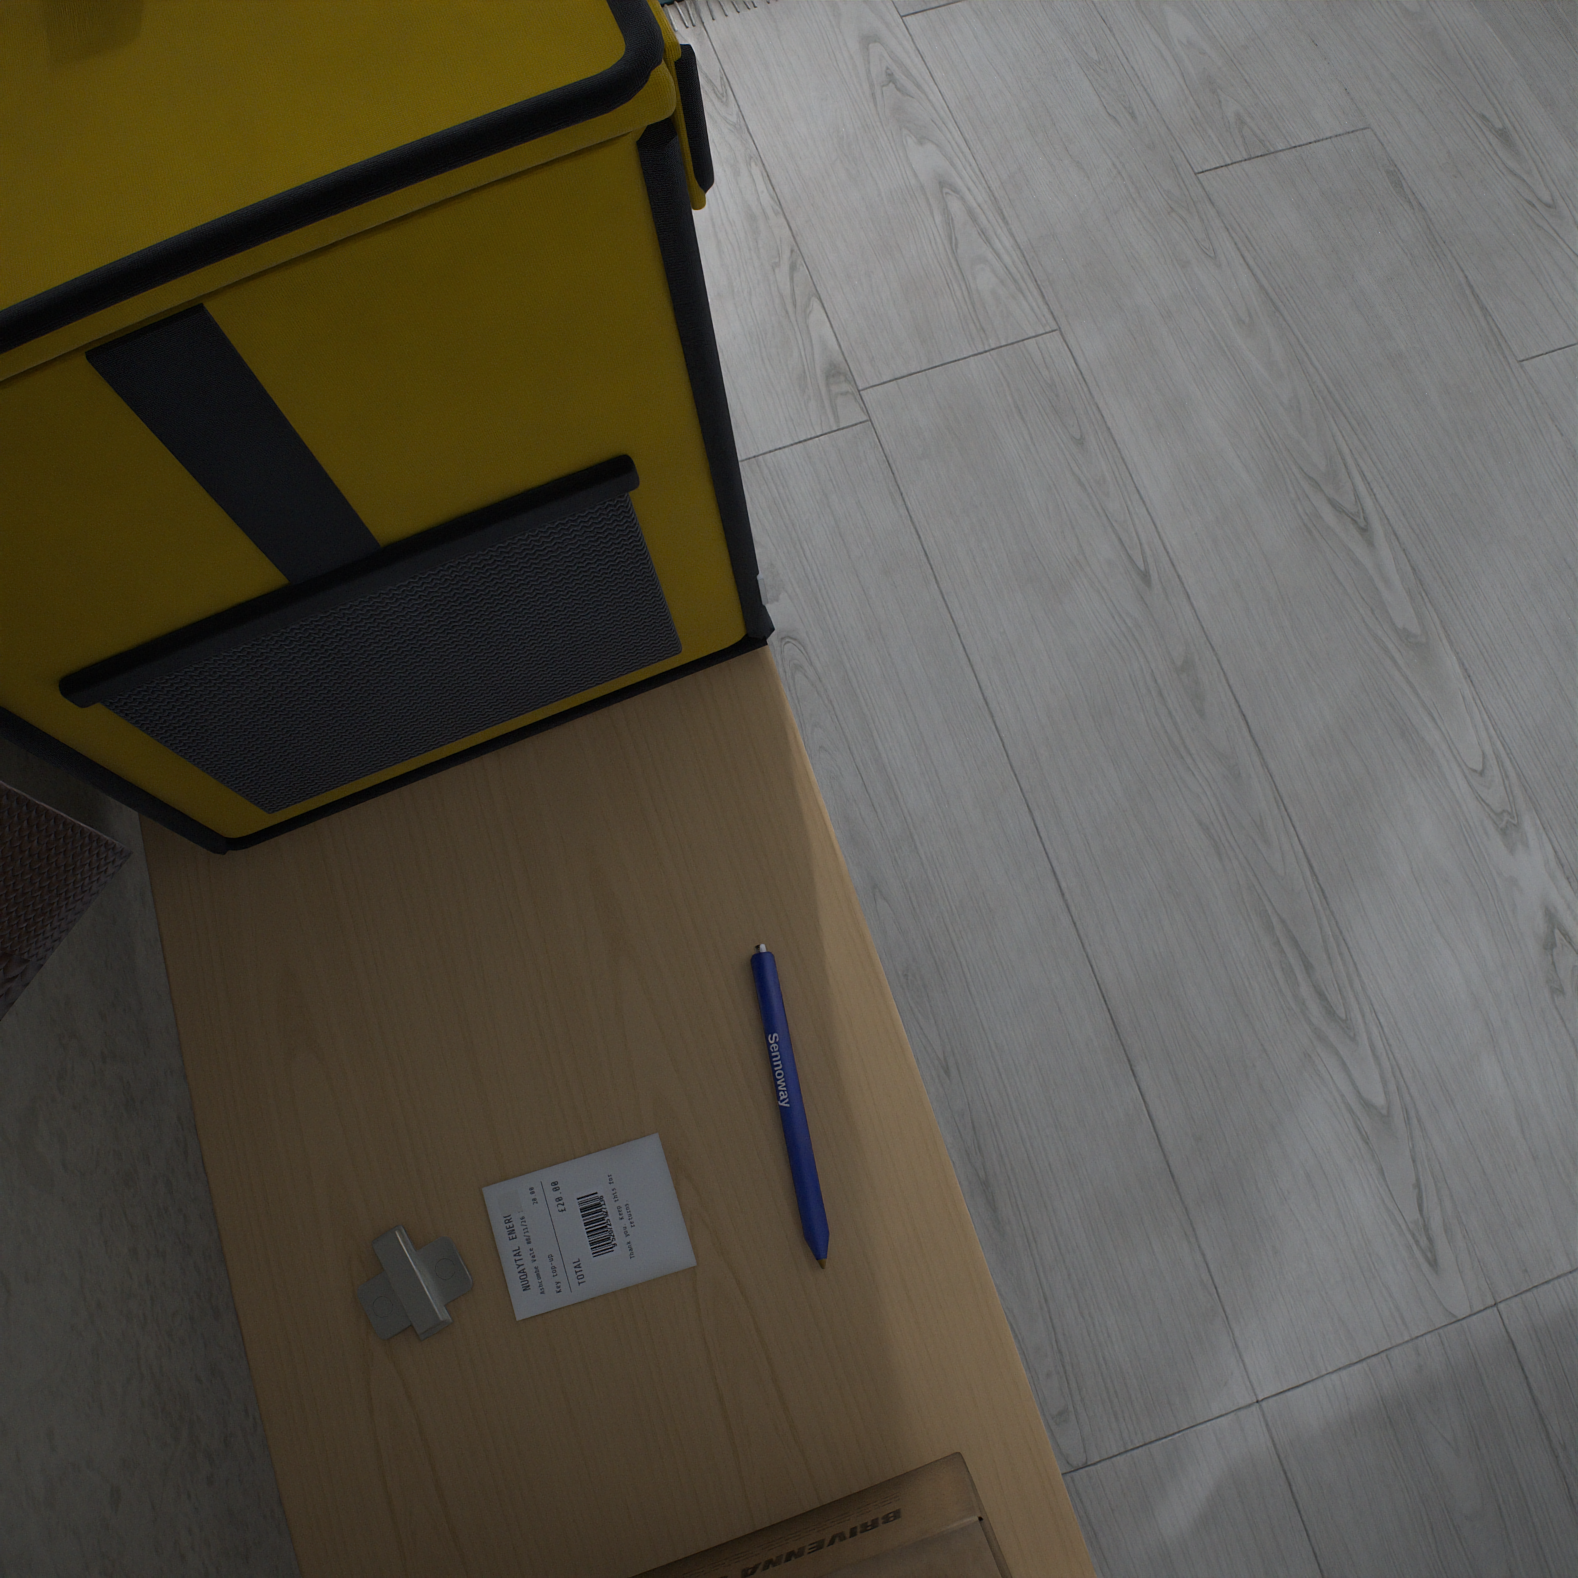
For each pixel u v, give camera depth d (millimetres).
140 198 305
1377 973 1007
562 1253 555
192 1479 507
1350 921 1021
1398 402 1155
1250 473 1142
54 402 322
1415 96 1260
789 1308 543
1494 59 1271
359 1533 525
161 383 328
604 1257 554
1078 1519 905
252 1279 559
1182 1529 897
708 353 408
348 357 351
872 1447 525
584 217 337
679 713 626
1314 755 1063
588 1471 528
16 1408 417
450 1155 571
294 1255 562
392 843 616
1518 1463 892
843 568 1139
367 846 616
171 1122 602
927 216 1245
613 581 507
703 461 470
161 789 532
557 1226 558
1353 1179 962
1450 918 1016
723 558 540
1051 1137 987
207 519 389
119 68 320
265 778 545
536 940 598
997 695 1096
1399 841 1037
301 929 606
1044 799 1066
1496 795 1043
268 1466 571
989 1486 517
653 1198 560
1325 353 1174
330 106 309
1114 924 1033
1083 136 1265
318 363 348
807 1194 547
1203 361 1179
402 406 378
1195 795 1059
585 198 331
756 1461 526
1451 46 1278
